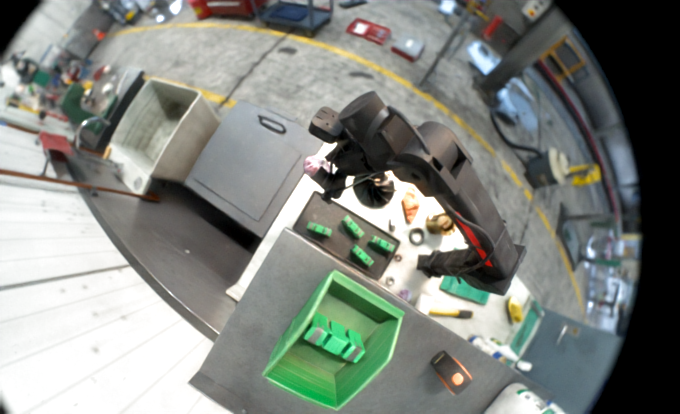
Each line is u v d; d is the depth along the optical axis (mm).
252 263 690
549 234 1244
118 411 120
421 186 218
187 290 494
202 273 632
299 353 257
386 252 639
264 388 268
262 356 267
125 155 828
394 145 214
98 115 772
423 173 184
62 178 397
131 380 177
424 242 628
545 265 1254
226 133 926
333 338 210
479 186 177
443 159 169
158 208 871
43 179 273
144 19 1906
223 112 1645
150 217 724
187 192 1635
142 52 1832
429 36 1398
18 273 109
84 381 115
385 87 1488
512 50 629
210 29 1688
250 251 1217
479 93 1346
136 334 260
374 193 637
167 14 1817
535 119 1222
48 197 285
